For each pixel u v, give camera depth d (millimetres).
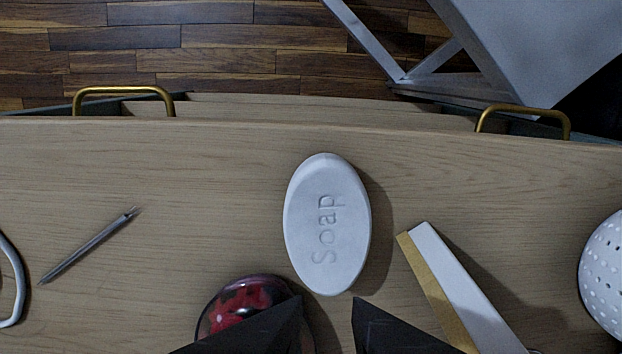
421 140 212
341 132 210
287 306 96
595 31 302
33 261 240
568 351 277
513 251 240
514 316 261
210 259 239
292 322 93
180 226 230
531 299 255
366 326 87
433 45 929
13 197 222
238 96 892
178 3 883
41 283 247
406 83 739
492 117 644
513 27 302
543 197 226
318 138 211
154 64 938
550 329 267
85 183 219
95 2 874
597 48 307
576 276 249
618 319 185
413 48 932
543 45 307
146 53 927
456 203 226
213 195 223
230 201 224
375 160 216
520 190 224
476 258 241
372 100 898
